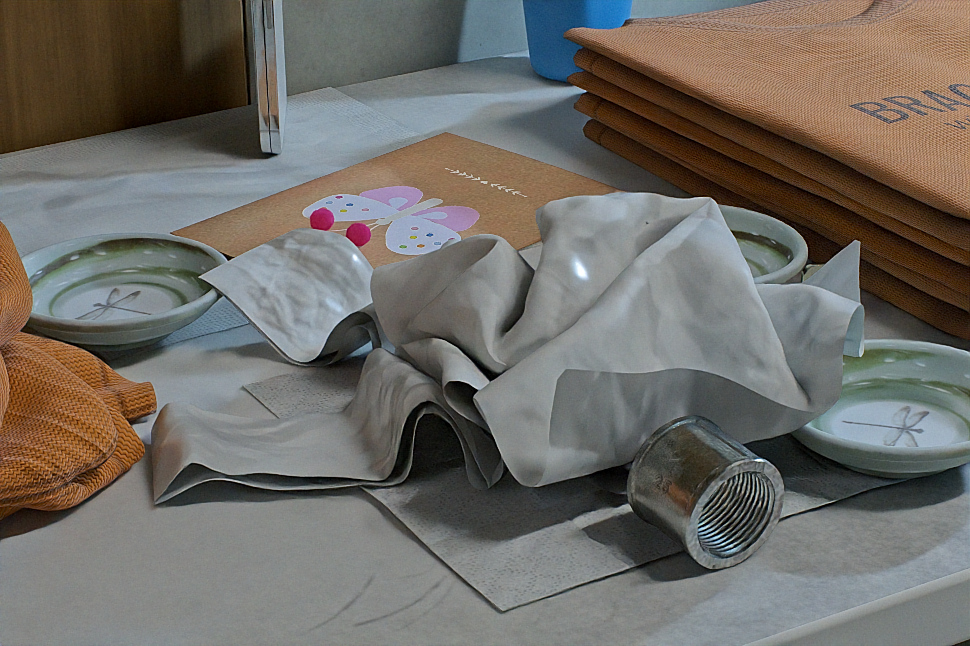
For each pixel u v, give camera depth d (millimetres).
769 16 1281
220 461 909
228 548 877
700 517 876
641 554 864
